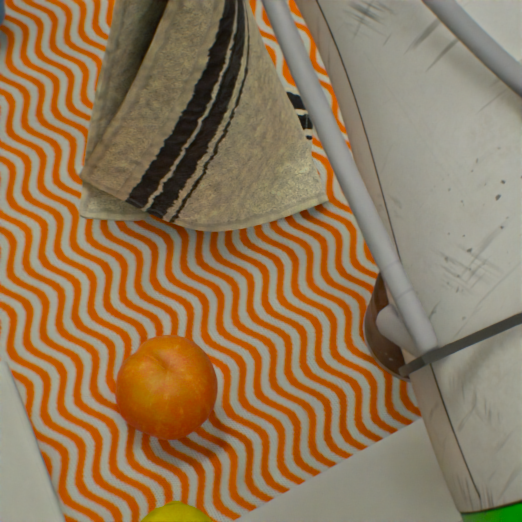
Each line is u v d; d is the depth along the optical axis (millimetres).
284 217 1116
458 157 374
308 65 383
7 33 1191
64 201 1118
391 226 396
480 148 371
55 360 1053
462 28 363
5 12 1202
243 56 939
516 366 360
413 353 377
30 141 1143
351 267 1104
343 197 1134
